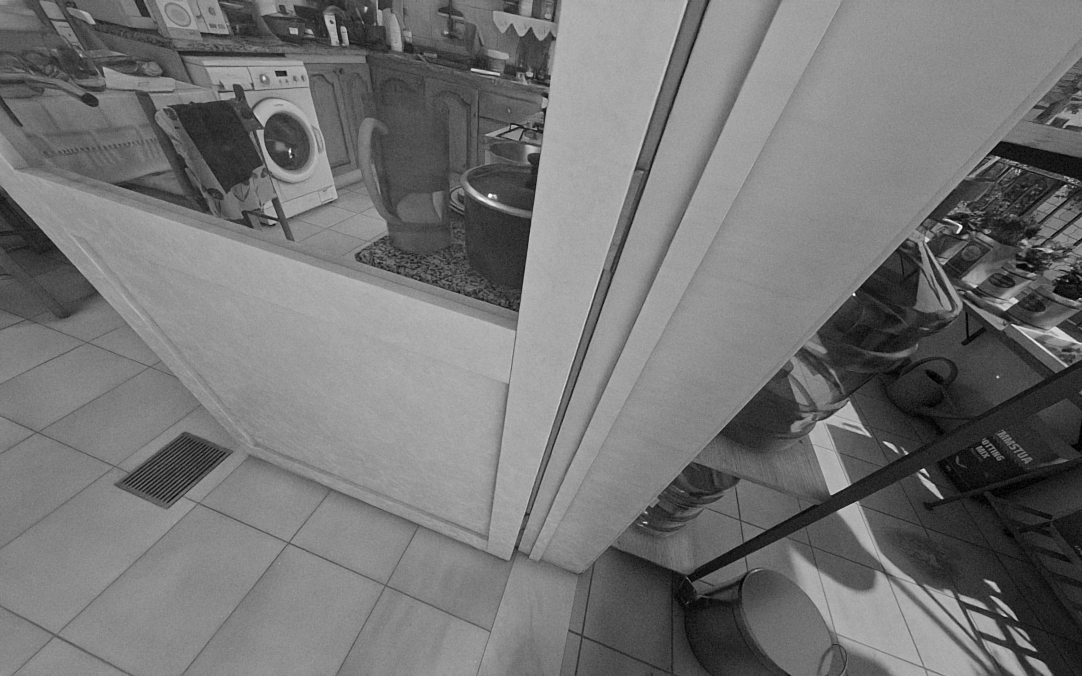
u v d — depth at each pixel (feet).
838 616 3.405
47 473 3.269
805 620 2.506
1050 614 3.737
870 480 1.813
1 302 4.659
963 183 6.609
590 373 1.497
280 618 2.773
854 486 1.884
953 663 3.260
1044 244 5.433
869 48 0.678
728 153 0.827
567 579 3.281
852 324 7.280
